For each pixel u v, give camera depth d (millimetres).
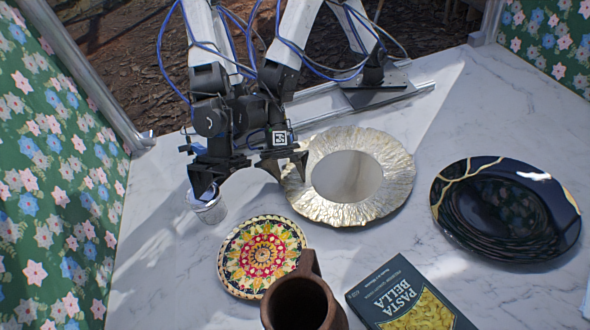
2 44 637
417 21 2690
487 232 652
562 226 627
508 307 566
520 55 1012
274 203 809
